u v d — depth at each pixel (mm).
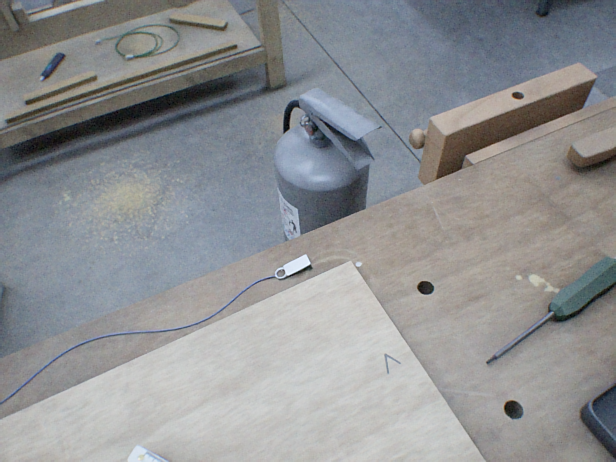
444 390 524
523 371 532
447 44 2224
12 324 1492
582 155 660
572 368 532
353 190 1002
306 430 494
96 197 1775
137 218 1710
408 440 485
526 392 519
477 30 2279
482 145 811
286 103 2034
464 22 2320
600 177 686
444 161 797
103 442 495
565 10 2359
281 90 2083
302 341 549
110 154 1899
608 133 681
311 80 2114
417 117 1954
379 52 2209
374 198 1723
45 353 566
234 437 493
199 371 534
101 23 1557
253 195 1753
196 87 2116
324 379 523
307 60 2196
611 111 763
